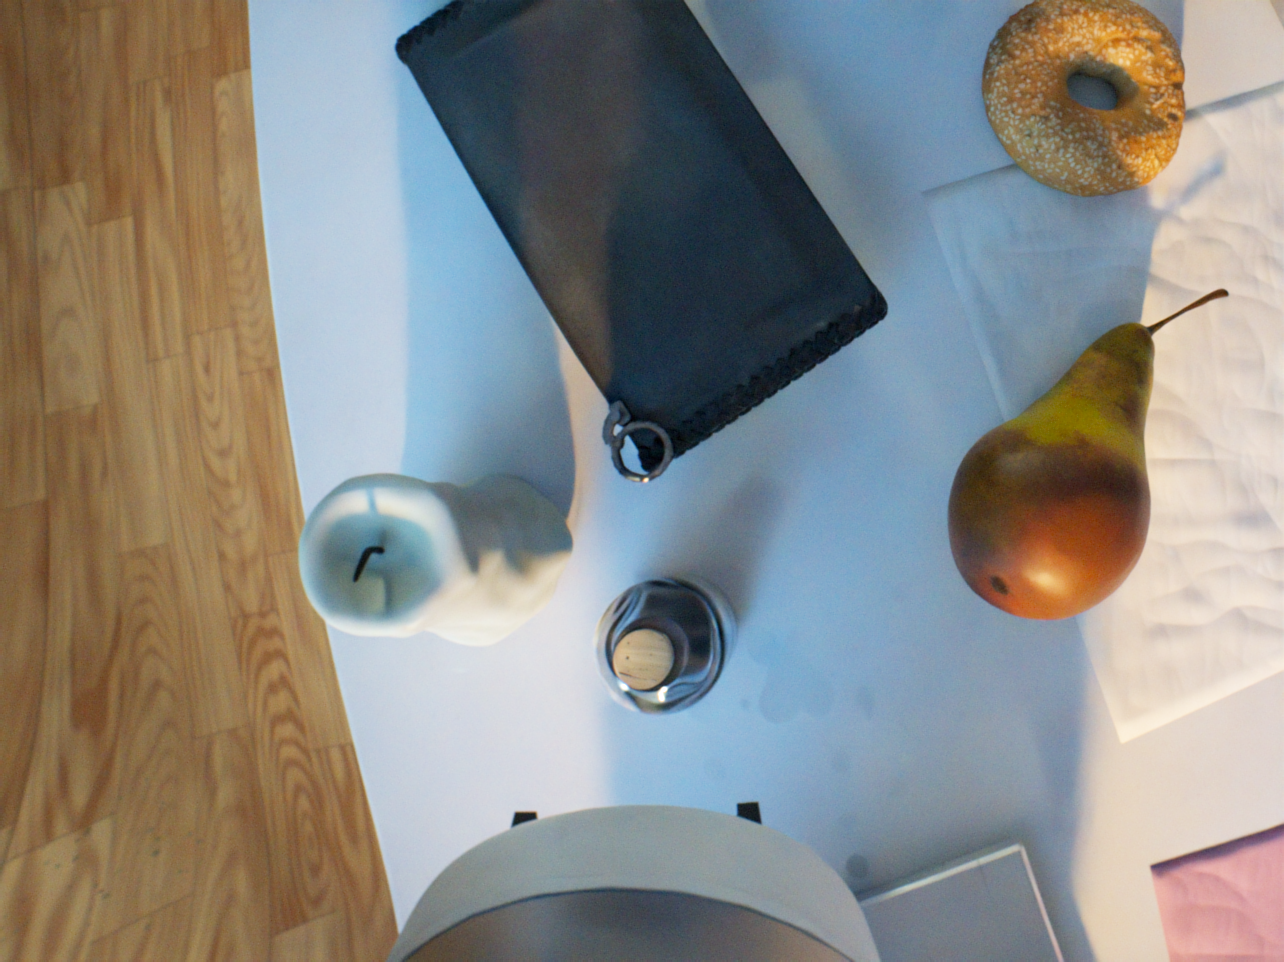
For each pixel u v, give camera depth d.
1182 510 0.424
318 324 0.391
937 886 0.360
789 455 0.406
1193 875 0.387
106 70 1.109
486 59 0.400
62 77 1.098
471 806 0.354
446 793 0.354
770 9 0.454
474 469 0.387
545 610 0.378
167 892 0.918
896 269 0.432
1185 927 0.381
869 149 0.444
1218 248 0.457
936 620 0.398
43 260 1.044
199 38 1.138
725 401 0.385
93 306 1.040
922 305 0.430
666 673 0.287
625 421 0.381
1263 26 0.490
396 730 0.357
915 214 0.440
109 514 0.990
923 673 0.392
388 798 0.349
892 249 0.434
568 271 0.388
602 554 0.386
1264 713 0.408
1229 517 0.426
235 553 1.004
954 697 0.392
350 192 0.406
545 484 0.389
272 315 1.075
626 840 0.153
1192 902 0.384
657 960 0.104
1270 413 0.440
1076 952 0.373
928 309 0.430
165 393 1.032
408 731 0.357
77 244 1.054
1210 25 0.486
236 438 1.035
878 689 0.389
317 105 0.412
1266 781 0.401
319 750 0.967
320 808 0.952
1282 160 0.473
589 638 0.378
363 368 0.389
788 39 0.452
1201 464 0.430
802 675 0.386
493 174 0.397
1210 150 0.469
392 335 0.394
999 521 0.350
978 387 0.424
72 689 0.946
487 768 0.359
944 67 0.460
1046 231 0.447
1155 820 0.391
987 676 0.396
